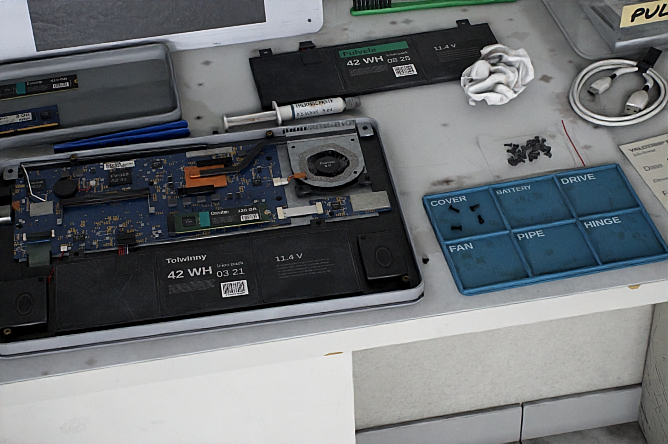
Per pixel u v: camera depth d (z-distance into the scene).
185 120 1.256
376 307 1.066
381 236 1.110
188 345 1.048
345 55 1.312
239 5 1.328
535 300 1.072
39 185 1.175
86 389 1.046
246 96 1.280
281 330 1.057
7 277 1.098
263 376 1.102
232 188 1.167
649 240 1.114
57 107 1.267
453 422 1.869
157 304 1.062
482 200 1.158
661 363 1.802
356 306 1.062
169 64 1.296
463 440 1.898
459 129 1.233
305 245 1.105
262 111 1.262
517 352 1.814
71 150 1.222
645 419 1.902
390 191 1.160
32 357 1.045
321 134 1.209
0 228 1.142
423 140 1.223
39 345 1.036
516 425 1.898
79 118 1.259
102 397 1.084
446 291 1.082
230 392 1.107
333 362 1.106
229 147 1.205
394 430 1.857
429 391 1.833
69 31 1.312
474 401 1.864
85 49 1.322
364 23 1.363
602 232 1.123
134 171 1.187
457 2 1.376
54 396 1.044
